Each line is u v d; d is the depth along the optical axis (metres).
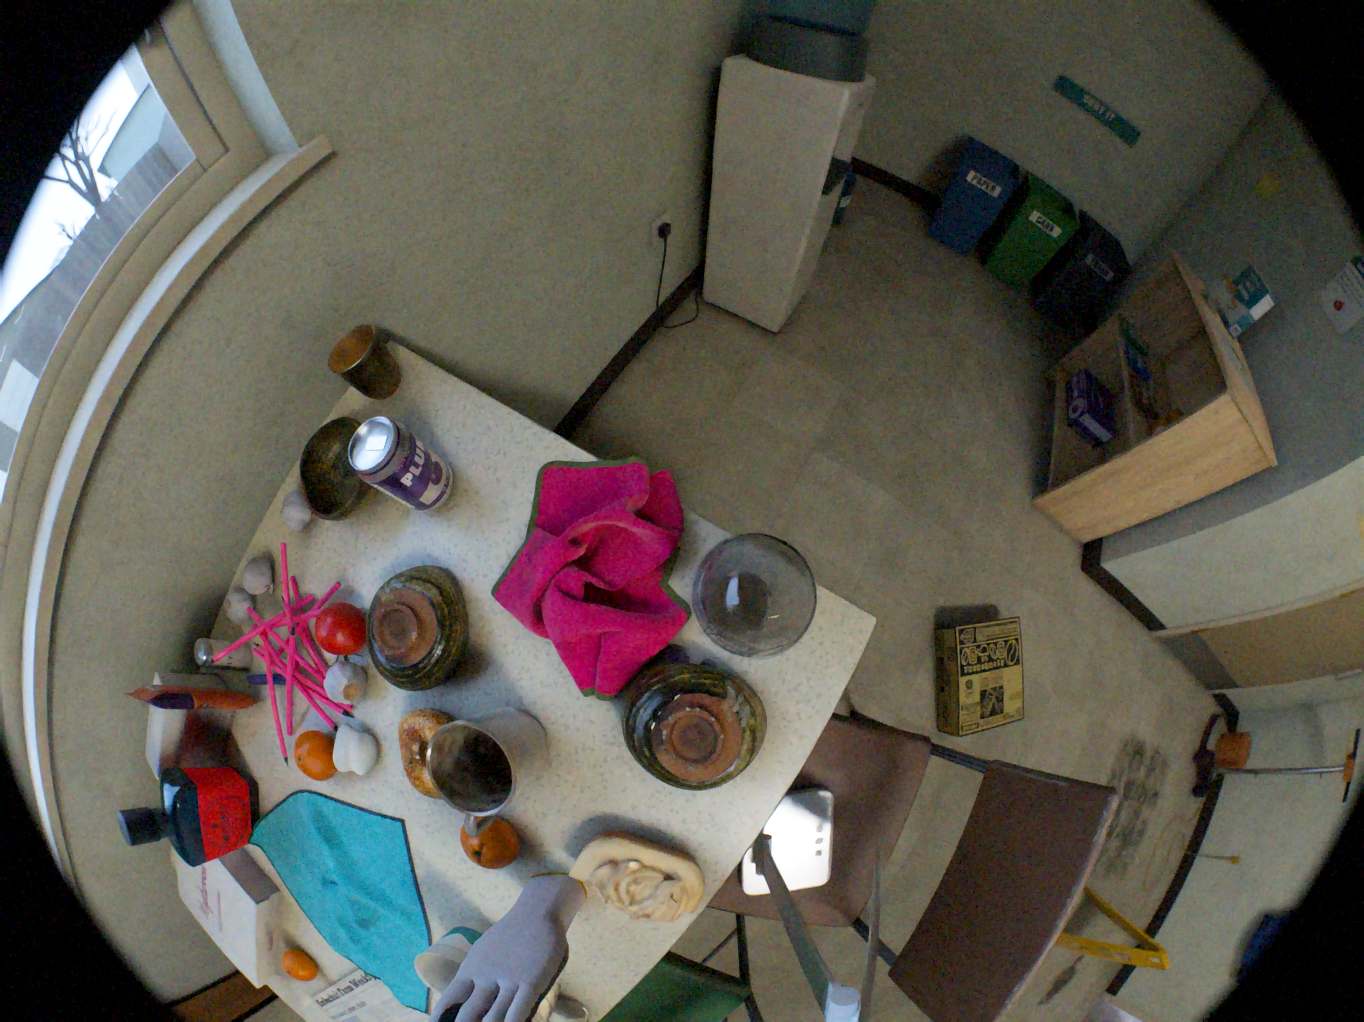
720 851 0.321
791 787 0.564
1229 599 0.653
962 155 1.257
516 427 0.449
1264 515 0.413
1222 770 0.657
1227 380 0.420
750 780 0.346
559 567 0.359
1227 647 0.743
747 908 0.490
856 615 0.398
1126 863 0.747
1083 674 1.059
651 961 0.272
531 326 0.817
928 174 1.647
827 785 0.564
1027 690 1.049
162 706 0.165
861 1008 0.148
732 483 1.232
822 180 0.806
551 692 0.365
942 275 1.615
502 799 0.274
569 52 0.400
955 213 1.508
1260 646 0.566
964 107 1.175
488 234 0.563
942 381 1.399
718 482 1.232
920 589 1.151
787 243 1.037
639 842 0.304
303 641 0.345
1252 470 0.452
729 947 0.792
